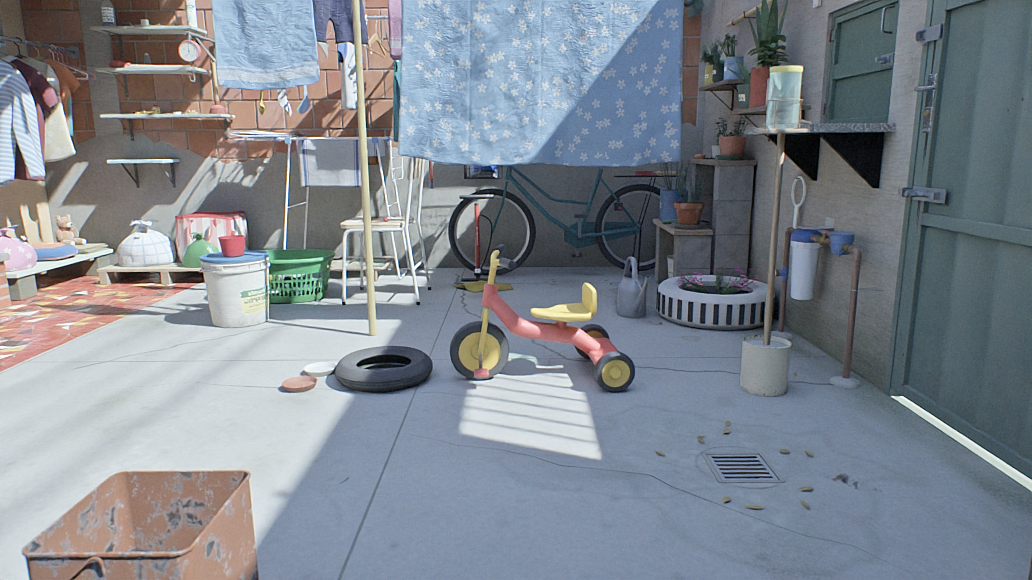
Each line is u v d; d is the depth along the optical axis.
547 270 4.775
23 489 1.771
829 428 2.110
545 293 4.041
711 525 1.581
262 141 4.728
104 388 2.508
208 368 2.723
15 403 2.364
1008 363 1.815
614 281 4.373
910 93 2.241
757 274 3.675
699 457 1.921
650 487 1.757
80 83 4.649
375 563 1.446
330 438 2.064
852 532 1.548
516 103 2.960
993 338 1.866
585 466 1.875
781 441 2.021
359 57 2.914
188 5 4.440
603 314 3.533
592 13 2.879
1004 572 1.401
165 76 4.637
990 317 1.872
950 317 2.044
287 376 2.620
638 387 2.475
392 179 4.303
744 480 1.791
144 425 2.171
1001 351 1.841
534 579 1.389
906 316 2.260
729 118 4.130
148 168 4.758
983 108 1.905
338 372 2.481
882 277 2.417
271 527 1.586
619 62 2.922
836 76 2.796
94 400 2.388
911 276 2.230
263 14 2.887
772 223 2.325
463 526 1.585
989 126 1.882
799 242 2.791
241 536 1.103
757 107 3.125
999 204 1.845
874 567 1.420
